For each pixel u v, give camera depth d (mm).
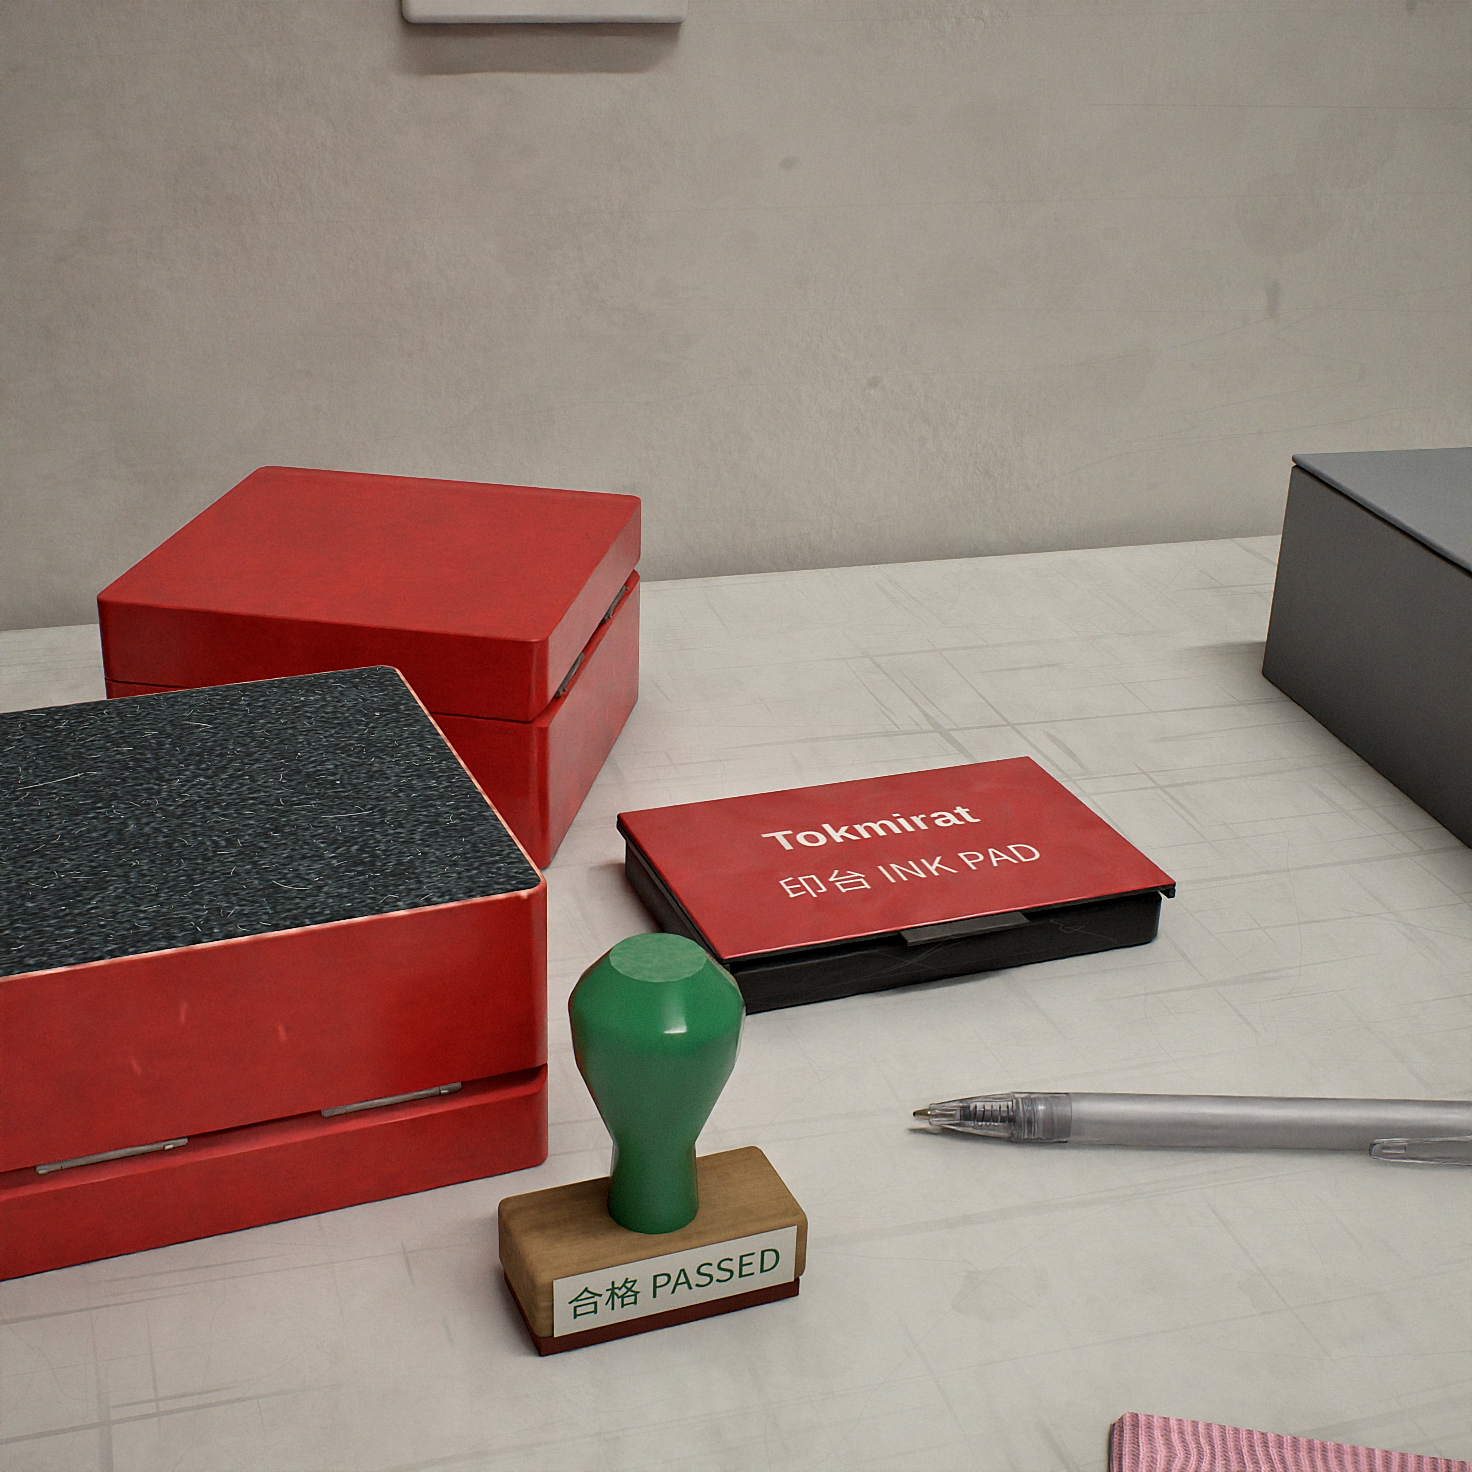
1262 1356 361
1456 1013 466
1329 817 554
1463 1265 385
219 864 383
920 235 690
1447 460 613
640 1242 356
